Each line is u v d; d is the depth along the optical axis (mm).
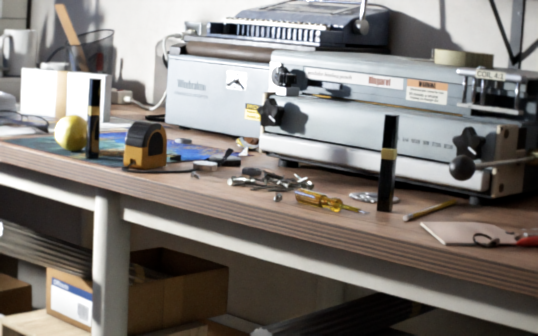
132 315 1805
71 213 2841
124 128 2049
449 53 1637
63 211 2866
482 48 1937
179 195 1428
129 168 1557
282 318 2331
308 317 1365
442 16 1992
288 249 1385
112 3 2663
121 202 1615
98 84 1604
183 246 2538
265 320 2367
